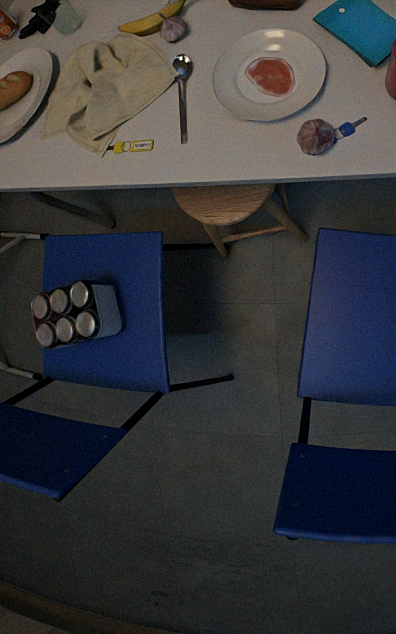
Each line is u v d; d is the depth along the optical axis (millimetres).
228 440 904
